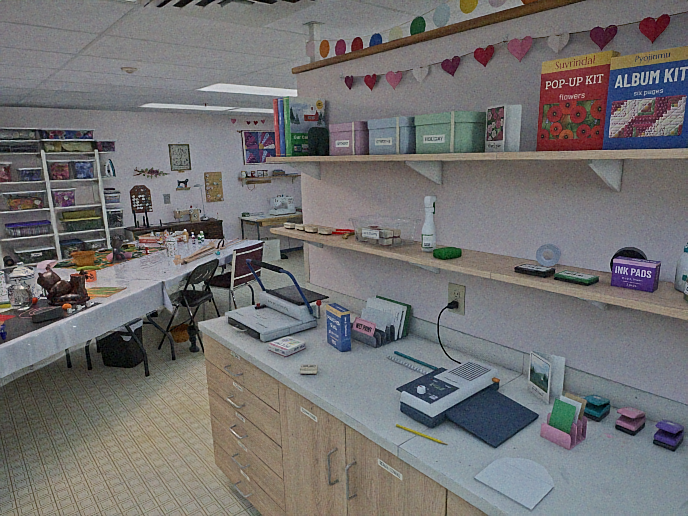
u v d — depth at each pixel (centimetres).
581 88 128.2
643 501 107.1
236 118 744.6
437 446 128.8
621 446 127.0
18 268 319.1
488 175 168.9
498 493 110.6
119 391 351.4
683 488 110.9
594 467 118.9
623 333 142.4
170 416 315.8
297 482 180.0
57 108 589.4
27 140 545.7
